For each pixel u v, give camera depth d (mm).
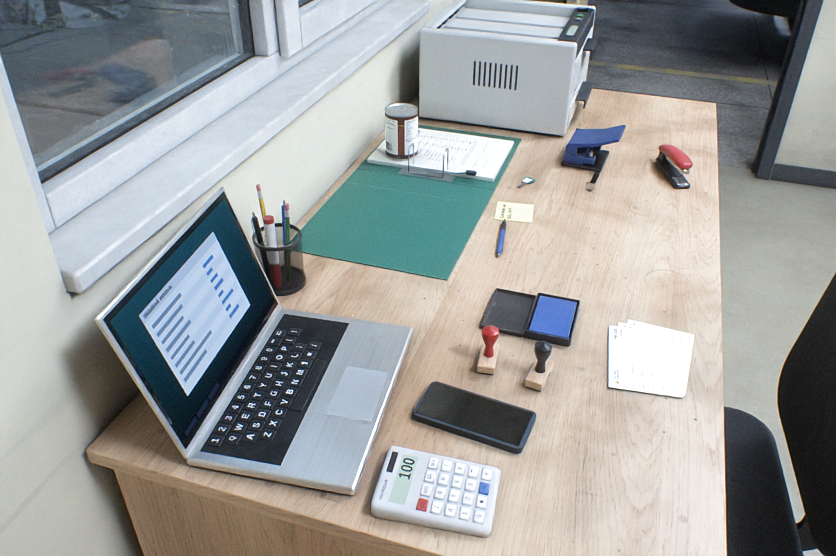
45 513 911
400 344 1105
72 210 964
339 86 1537
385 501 860
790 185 3211
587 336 1150
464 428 969
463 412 993
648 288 1260
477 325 1171
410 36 1914
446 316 1190
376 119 1786
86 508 987
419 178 1598
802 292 2532
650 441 967
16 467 849
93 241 921
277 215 1373
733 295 2514
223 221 1059
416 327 1166
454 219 1449
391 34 1720
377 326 1142
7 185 763
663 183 1592
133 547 1114
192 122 1185
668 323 1179
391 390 1028
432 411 994
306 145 1437
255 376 1042
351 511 871
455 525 840
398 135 1613
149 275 896
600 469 927
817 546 1024
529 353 1115
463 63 1760
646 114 1924
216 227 1040
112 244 916
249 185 1252
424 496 870
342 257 1331
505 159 1681
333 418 976
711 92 4177
